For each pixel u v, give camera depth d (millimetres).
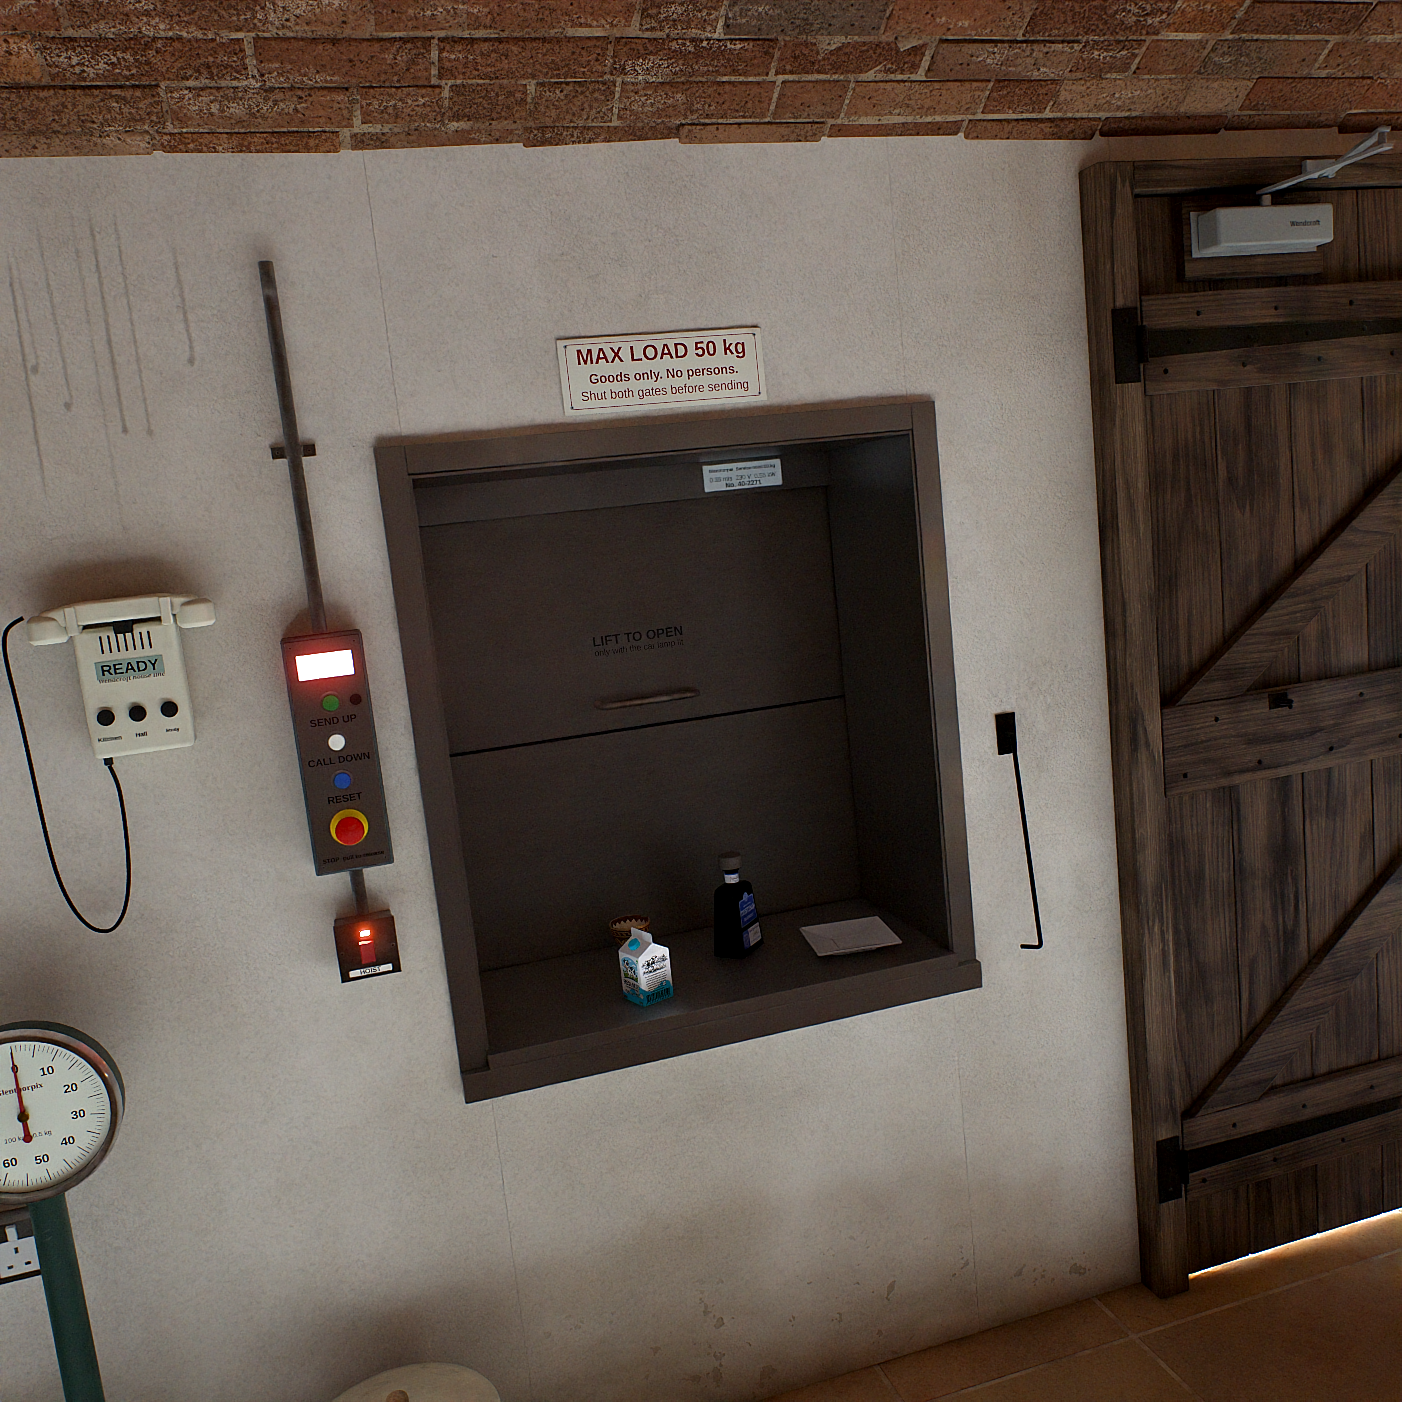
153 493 1721
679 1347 2098
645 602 2302
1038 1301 2299
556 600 2254
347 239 1756
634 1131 2032
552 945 2324
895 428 2011
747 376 1940
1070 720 2181
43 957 1747
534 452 1850
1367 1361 2097
